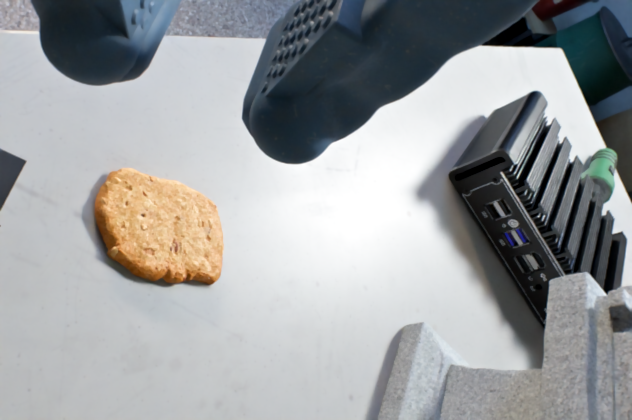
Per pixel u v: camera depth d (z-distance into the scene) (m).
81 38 0.094
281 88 0.100
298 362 0.264
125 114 0.244
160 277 0.226
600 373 0.219
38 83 0.221
